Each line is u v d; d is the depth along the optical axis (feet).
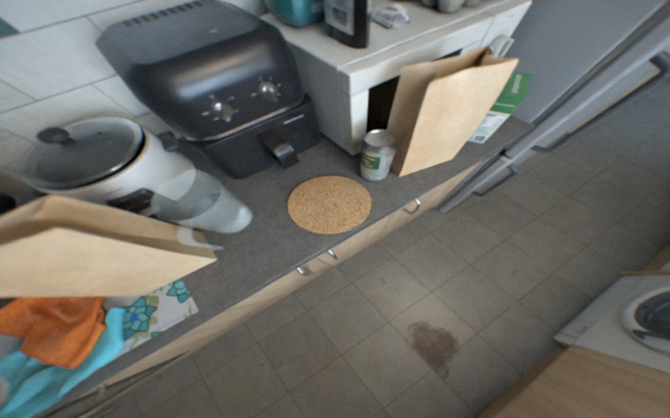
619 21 1.318
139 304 1.405
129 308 1.397
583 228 4.373
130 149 1.282
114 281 1.127
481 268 4.117
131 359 1.264
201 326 1.972
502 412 2.773
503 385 3.296
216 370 3.588
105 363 1.245
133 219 1.102
